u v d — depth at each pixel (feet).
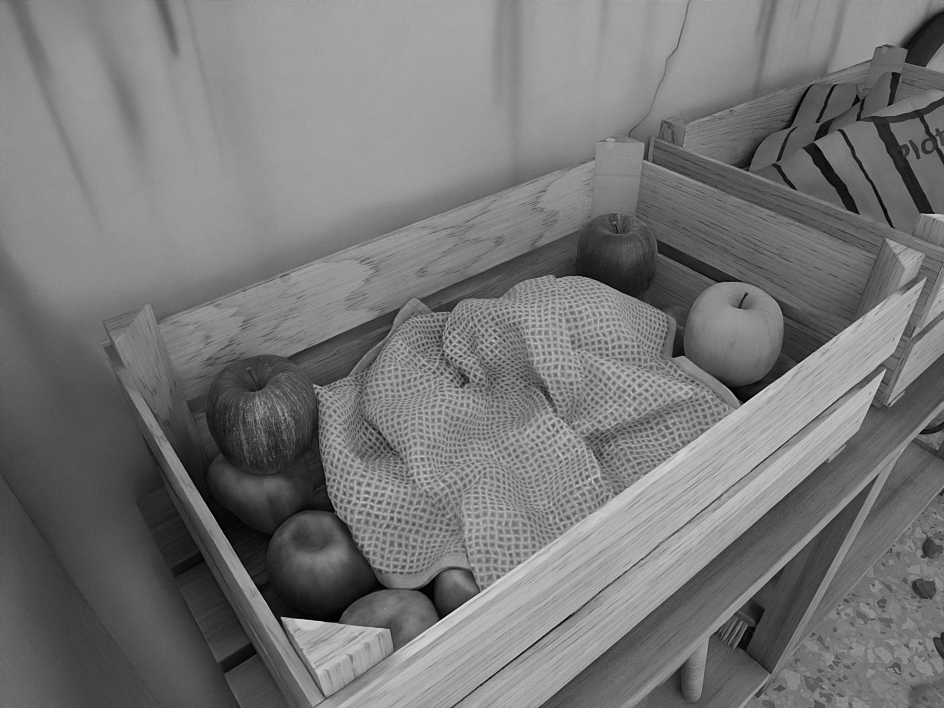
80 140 1.434
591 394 1.665
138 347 1.460
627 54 2.335
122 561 2.057
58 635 1.332
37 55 1.308
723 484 1.388
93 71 1.385
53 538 1.866
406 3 1.744
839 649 3.024
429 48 1.852
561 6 2.057
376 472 1.530
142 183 1.560
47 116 1.372
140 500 1.859
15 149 1.364
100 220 1.542
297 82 1.672
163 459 1.278
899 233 1.788
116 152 1.492
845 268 1.760
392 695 0.941
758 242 1.941
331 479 1.514
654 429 1.649
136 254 1.633
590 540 1.100
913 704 2.813
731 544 1.706
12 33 1.264
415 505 1.503
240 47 1.546
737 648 2.813
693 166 2.232
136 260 1.640
